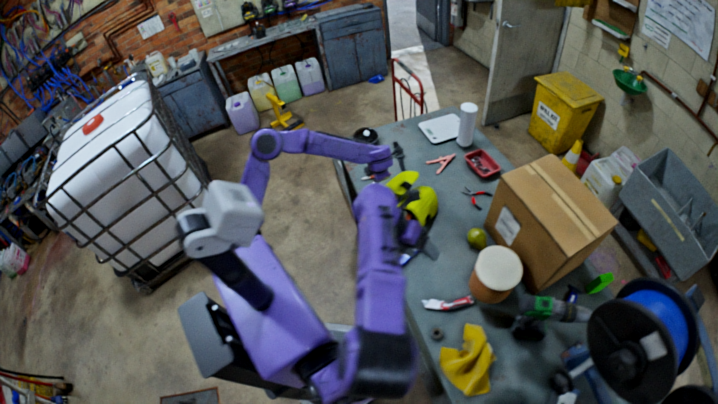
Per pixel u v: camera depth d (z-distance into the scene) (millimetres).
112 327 1864
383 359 316
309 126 3038
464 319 863
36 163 2268
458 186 1191
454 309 878
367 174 988
